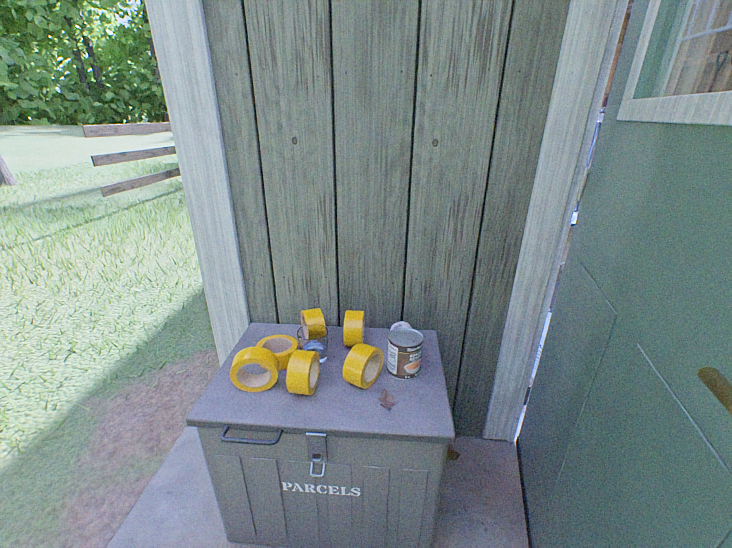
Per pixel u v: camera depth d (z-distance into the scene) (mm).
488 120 963
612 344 711
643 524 531
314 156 1041
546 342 1183
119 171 7723
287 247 1170
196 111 996
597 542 662
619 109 802
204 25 916
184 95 981
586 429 782
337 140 1017
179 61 947
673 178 574
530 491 1144
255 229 1153
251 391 946
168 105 996
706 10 4358
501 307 1196
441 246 1124
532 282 1128
